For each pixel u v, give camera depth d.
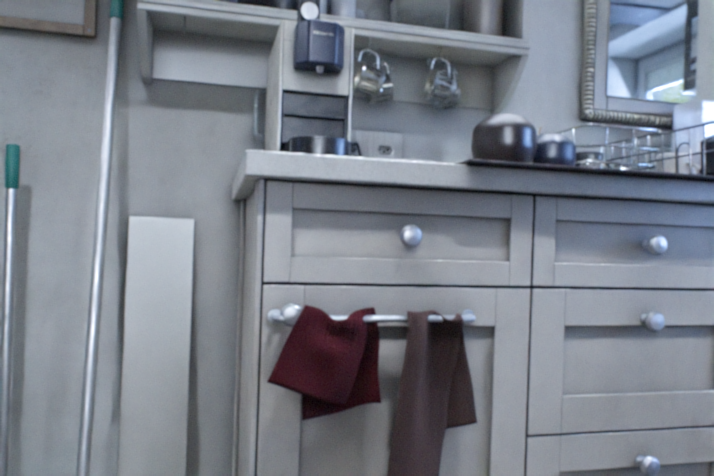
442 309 0.919
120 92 1.309
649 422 1.012
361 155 1.338
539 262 0.959
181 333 1.302
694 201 1.009
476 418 0.906
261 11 1.224
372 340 0.876
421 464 0.872
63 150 1.282
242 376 1.251
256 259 0.851
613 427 0.995
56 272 1.280
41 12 1.258
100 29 1.298
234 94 1.368
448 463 0.932
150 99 1.324
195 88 1.347
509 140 1.017
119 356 1.313
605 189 0.964
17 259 1.262
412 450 0.858
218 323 1.364
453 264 0.923
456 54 1.426
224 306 1.366
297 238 0.872
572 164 1.116
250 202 1.171
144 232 1.305
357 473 0.897
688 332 1.039
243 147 1.374
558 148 1.098
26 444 1.269
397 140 1.450
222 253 1.364
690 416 1.032
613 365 1.003
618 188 0.970
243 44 1.366
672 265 1.030
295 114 1.050
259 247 0.852
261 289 0.872
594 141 1.598
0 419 1.185
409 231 0.872
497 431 0.943
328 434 0.885
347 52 1.072
